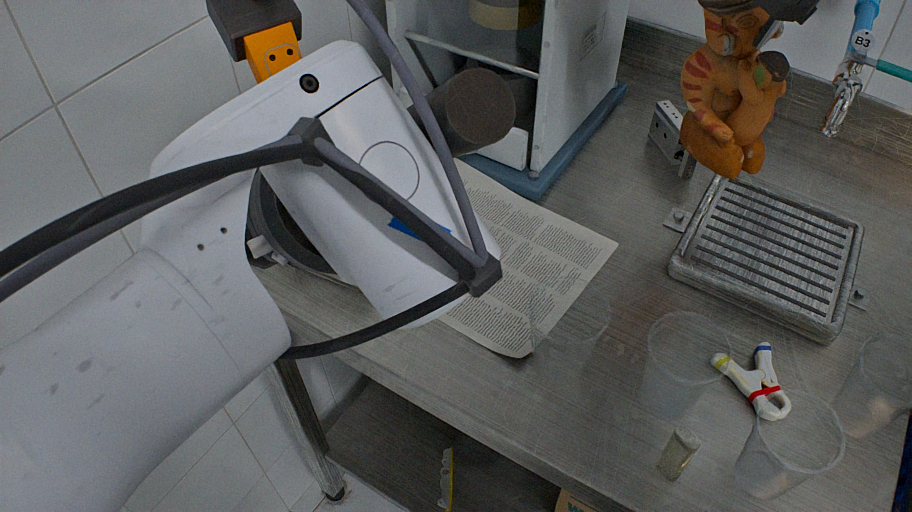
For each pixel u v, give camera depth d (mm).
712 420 581
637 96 947
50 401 174
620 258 722
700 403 593
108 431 182
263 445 1110
